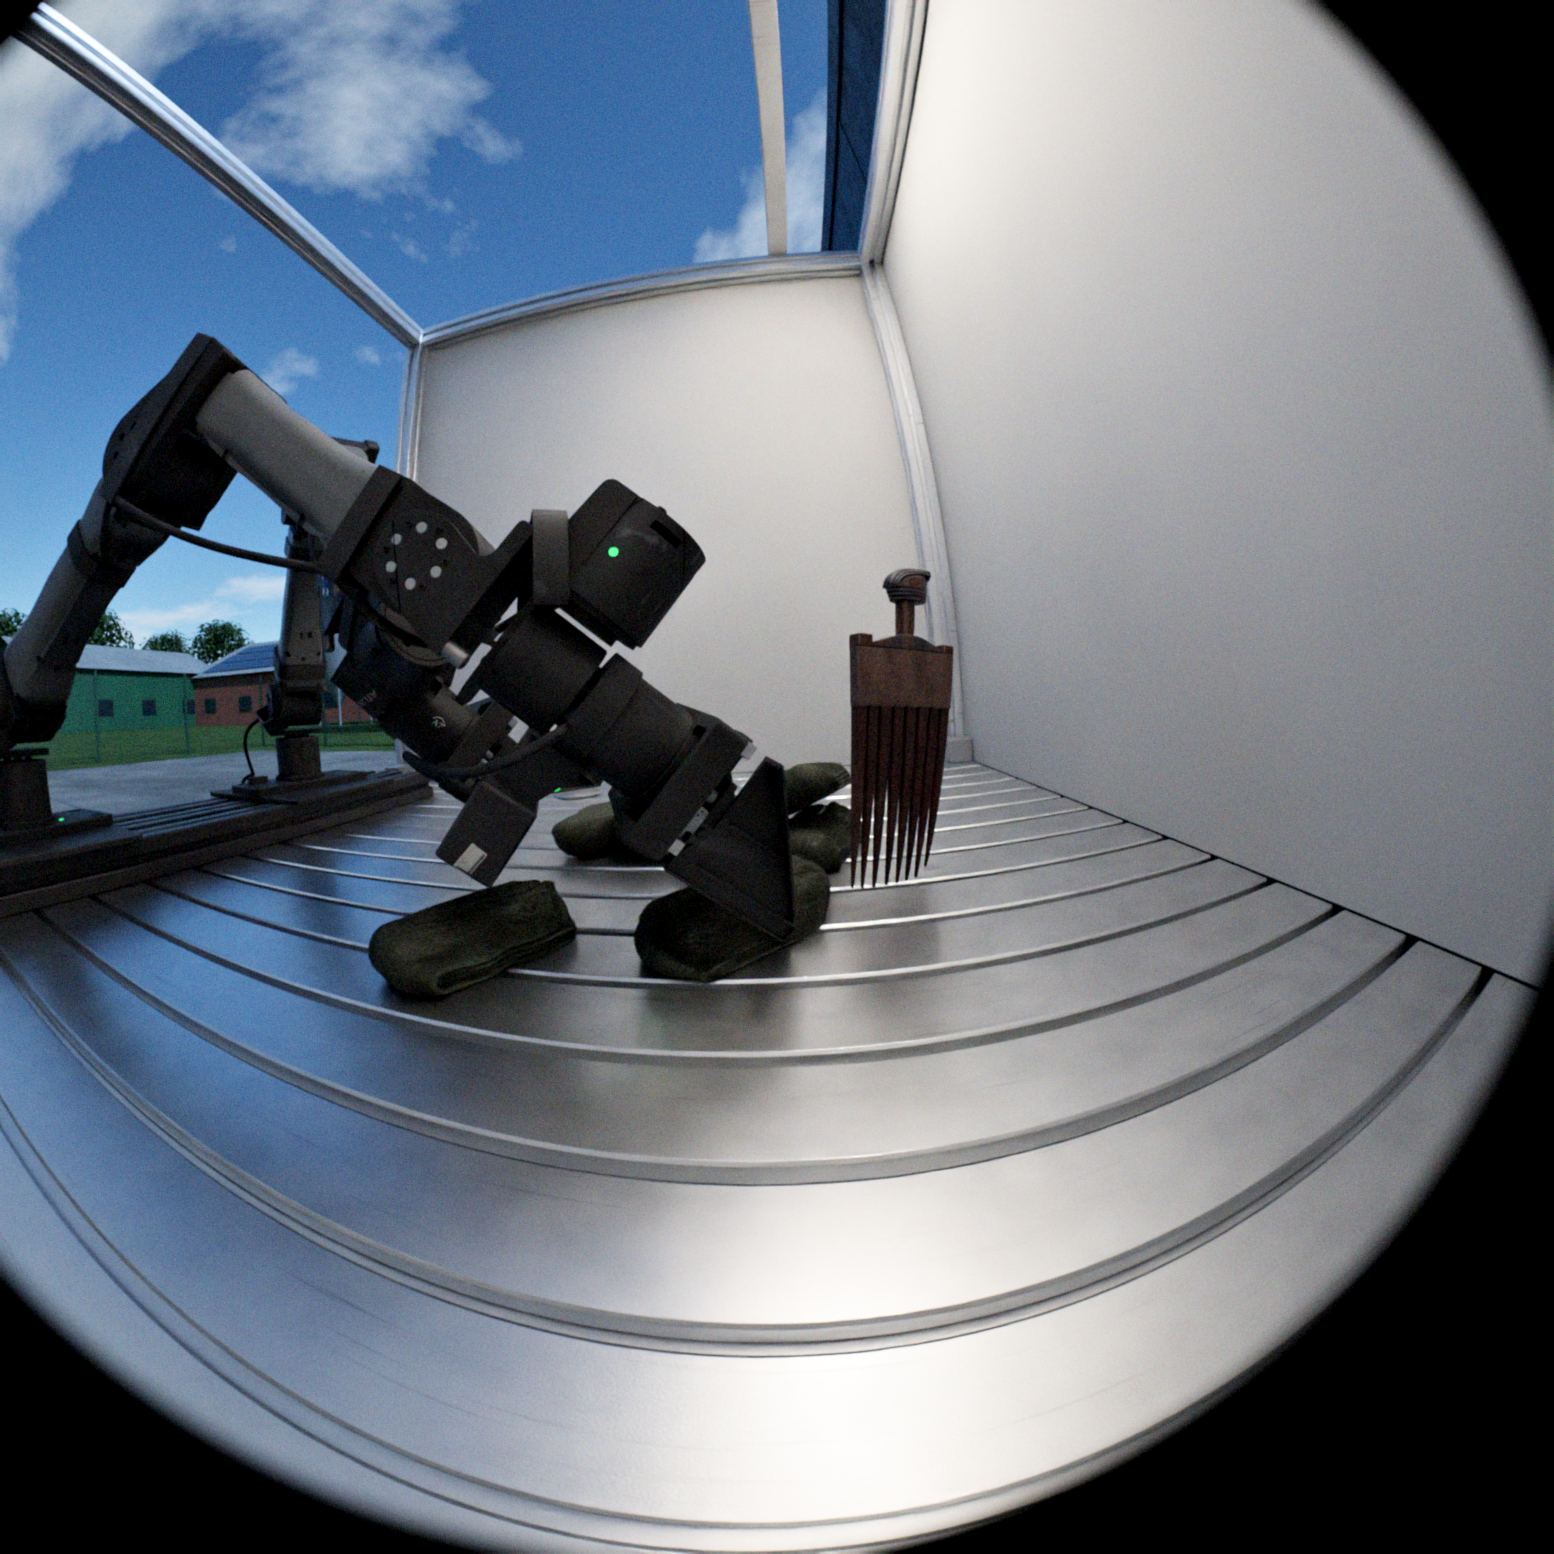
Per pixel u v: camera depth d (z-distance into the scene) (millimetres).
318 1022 187
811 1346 57
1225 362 197
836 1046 180
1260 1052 91
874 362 896
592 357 982
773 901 268
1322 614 161
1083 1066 128
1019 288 425
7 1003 94
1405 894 83
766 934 271
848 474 898
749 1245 89
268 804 518
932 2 281
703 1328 62
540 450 989
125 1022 135
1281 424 167
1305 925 137
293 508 258
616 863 455
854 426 899
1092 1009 160
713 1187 113
